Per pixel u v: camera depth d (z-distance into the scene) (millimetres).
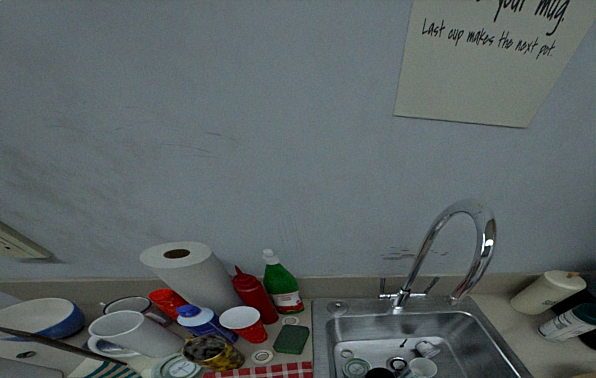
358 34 219
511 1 210
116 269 462
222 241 426
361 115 276
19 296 486
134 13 196
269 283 448
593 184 399
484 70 251
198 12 198
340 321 599
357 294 622
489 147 325
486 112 286
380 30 218
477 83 260
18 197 319
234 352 415
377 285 593
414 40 226
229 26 207
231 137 282
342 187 356
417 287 622
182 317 376
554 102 285
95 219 361
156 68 225
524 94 274
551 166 361
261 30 211
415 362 618
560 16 221
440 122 291
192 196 344
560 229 493
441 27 220
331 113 271
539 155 343
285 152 303
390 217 417
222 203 359
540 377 497
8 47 205
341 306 592
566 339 557
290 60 229
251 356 476
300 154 308
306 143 297
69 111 246
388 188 365
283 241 442
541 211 442
